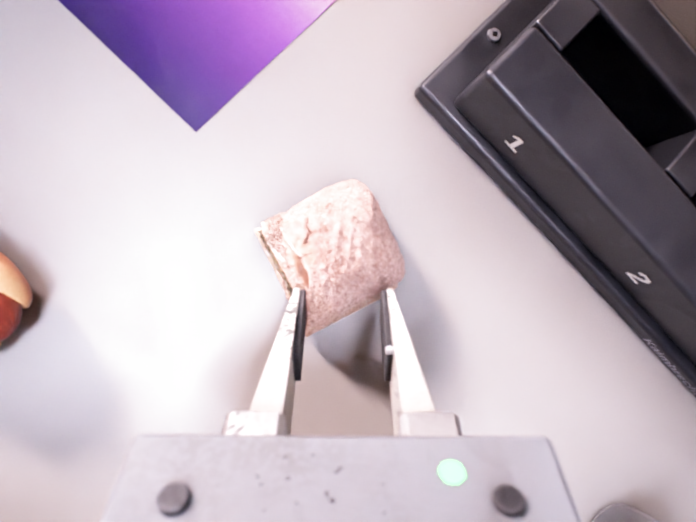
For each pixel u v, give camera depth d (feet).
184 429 0.704
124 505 0.311
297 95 0.754
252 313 0.728
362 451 0.345
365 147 0.769
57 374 0.678
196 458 0.338
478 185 0.799
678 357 0.807
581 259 0.786
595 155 0.661
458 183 0.793
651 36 0.686
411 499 0.317
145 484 0.322
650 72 0.693
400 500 0.316
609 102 0.788
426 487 0.324
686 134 0.716
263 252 0.734
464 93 0.711
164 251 0.710
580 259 0.787
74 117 0.696
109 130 0.704
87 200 0.694
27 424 0.668
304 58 0.758
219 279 0.722
